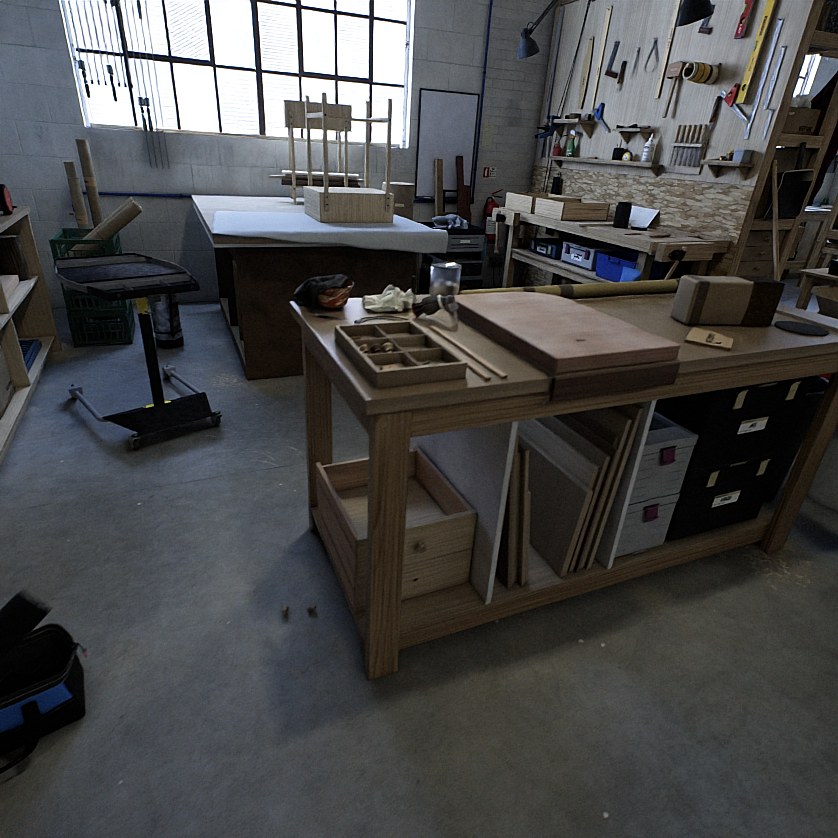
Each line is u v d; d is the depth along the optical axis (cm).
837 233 456.4
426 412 125.3
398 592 146.7
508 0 489.9
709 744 146.9
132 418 262.1
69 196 426.8
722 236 380.2
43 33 383.8
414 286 513.9
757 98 347.5
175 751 137.4
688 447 181.1
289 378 350.0
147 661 159.7
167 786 130.2
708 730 150.4
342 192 345.2
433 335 153.1
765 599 196.4
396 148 505.3
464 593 173.7
